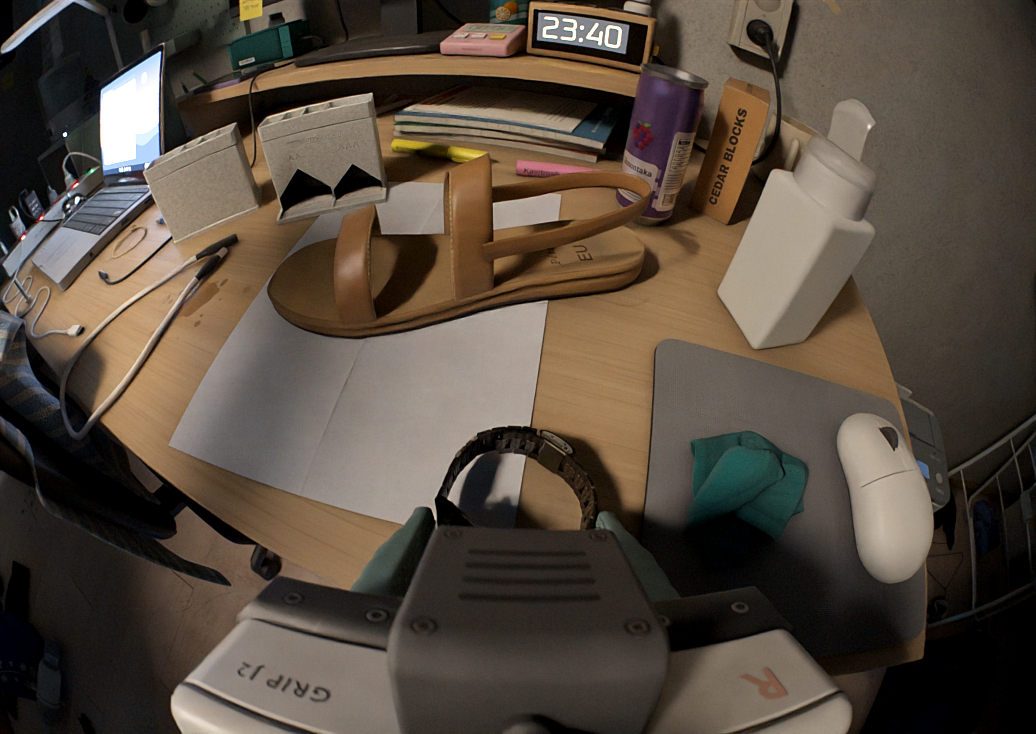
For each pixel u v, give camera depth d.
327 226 0.309
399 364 0.223
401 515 0.172
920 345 0.566
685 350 0.230
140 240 0.322
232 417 0.197
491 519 0.172
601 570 0.051
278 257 0.286
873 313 0.581
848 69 0.304
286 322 0.242
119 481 0.248
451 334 0.237
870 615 0.123
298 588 0.071
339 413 0.203
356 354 0.227
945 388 0.597
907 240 0.440
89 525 0.184
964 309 0.442
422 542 0.135
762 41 0.311
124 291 0.270
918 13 0.152
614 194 0.350
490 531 0.064
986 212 0.288
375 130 0.295
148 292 0.265
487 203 0.201
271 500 0.172
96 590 0.605
